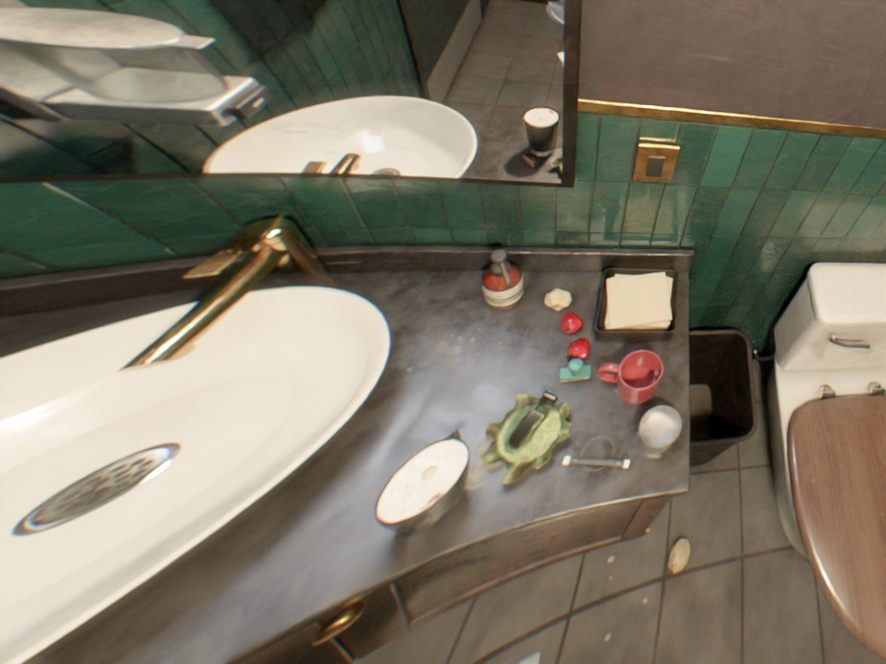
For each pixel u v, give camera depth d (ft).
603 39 2.648
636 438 3.487
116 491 3.094
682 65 2.837
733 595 5.047
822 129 3.381
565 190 3.514
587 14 2.529
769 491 5.571
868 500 4.444
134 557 2.944
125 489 3.095
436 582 3.867
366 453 3.208
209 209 3.220
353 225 3.502
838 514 4.324
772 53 2.852
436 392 3.415
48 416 3.195
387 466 3.185
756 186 3.762
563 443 3.374
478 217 3.614
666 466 3.423
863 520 4.344
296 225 3.424
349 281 3.754
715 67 2.876
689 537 5.180
